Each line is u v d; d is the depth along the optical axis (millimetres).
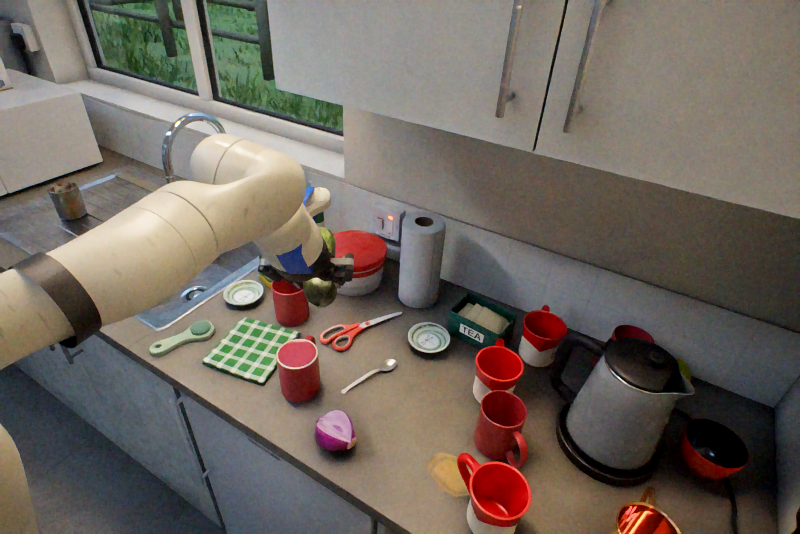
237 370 1005
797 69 504
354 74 794
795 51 498
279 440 890
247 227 408
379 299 1230
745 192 582
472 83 696
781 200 567
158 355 1043
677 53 551
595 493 831
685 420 963
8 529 248
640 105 596
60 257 303
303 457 864
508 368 976
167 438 1356
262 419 925
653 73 573
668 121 589
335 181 1345
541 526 782
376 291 1255
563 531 777
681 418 966
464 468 794
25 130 1545
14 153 1541
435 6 670
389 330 1139
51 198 1437
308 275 626
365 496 811
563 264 1094
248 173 418
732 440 856
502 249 1161
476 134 731
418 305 1197
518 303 1214
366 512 816
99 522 1623
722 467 796
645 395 750
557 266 1104
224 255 1555
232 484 1245
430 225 1099
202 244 363
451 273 1284
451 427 928
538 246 1111
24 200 1563
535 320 1073
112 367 1304
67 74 1915
